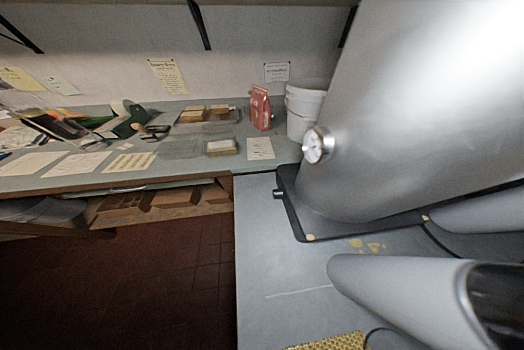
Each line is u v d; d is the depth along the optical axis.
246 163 0.387
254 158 0.400
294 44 0.538
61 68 0.505
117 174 0.360
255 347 0.152
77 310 0.745
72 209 0.934
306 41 0.536
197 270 0.870
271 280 0.195
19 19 0.400
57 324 0.707
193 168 0.374
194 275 0.852
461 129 0.055
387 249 0.222
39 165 0.390
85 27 0.430
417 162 0.074
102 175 0.358
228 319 0.713
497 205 0.179
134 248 0.971
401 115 0.063
